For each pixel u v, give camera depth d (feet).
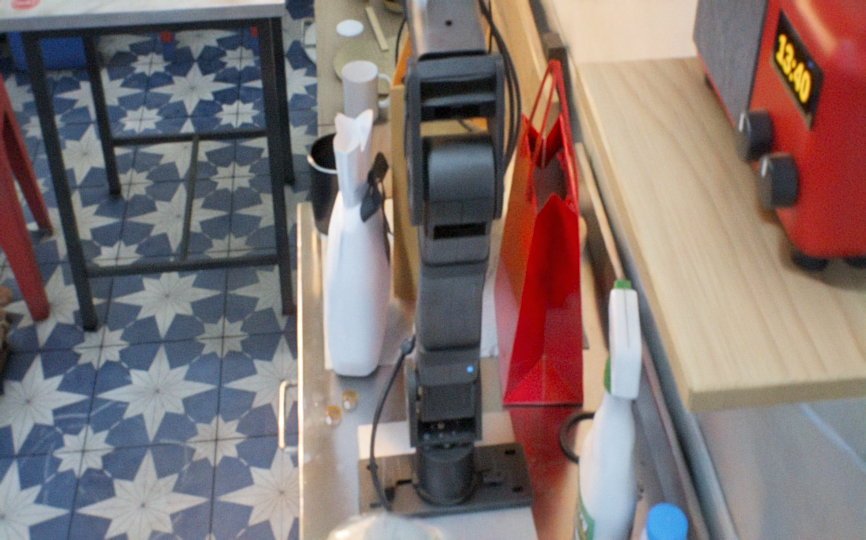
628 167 2.446
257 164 10.577
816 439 2.831
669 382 4.075
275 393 8.452
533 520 3.909
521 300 4.018
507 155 3.438
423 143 3.062
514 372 4.222
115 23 7.455
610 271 4.612
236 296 9.240
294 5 12.807
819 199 2.054
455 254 3.172
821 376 1.993
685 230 2.288
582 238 4.813
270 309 9.124
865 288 2.157
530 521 3.831
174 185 10.346
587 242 5.003
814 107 1.992
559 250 4.004
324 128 8.211
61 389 8.494
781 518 3.091
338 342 4.253
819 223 2.079
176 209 10.086
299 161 10.608
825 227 2.081
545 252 4.025
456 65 2.885
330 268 4.147
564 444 4.132
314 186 4.921
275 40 9.568
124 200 10.186
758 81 2.253
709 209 2.337
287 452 4.741
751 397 1.998
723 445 3.545
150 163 10.598
